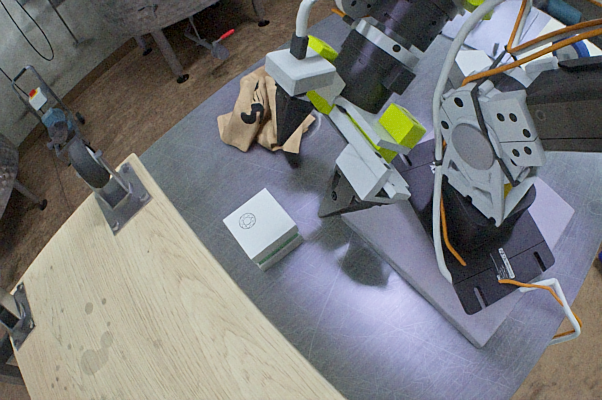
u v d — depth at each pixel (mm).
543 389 865
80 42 1789
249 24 2019
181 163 500
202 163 491
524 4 199
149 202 452
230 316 363
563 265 333
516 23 209
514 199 277
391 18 224
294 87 214
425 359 326
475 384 302
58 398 339
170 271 399
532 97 166
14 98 1670
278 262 404
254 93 453
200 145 508
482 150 230
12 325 382
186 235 417
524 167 220
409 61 245
